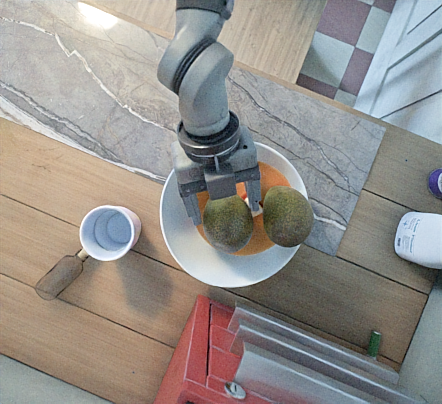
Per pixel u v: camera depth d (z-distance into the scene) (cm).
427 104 85.6
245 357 32.2
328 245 55.0
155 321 55.0
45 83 56.2
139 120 55.9
